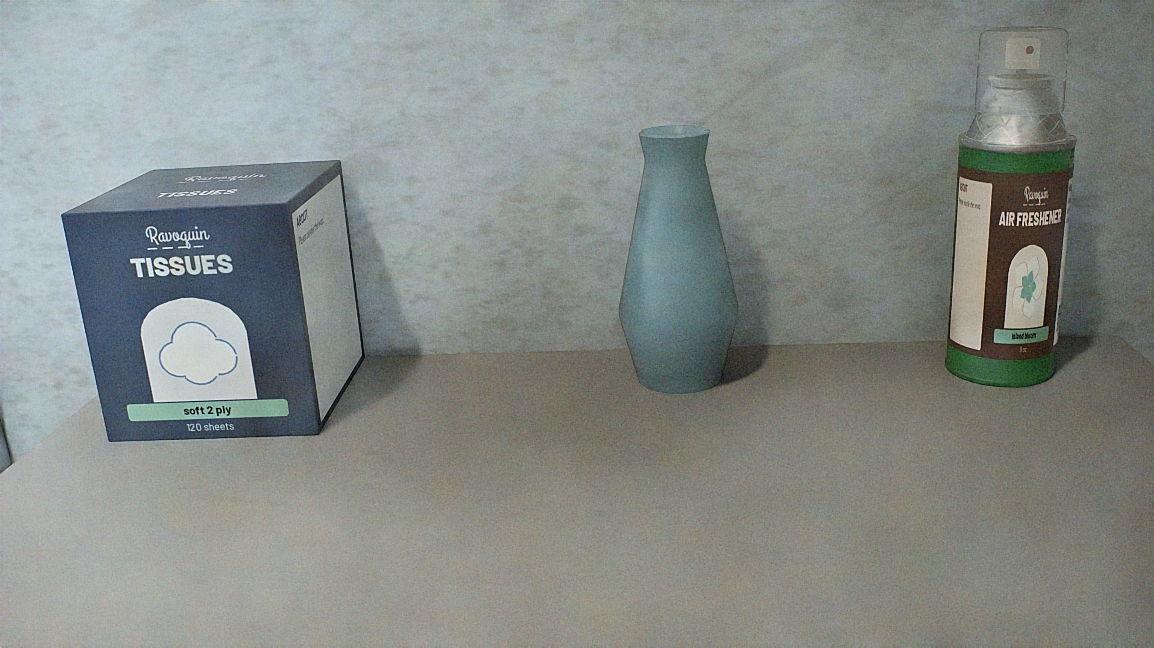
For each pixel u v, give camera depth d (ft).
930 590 1.330
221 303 1.791
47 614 1.375
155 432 1.872
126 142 2.130
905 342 2.148
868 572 1.376
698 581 1.378
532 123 2.070
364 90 2.068
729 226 2.113
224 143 2.119
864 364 2.048
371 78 2.060
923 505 1.530
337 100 2.078
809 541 1.456
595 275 2.163
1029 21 1.952
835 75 2.006
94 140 2.132
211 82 2.080
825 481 1.615
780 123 2.042
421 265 2.178
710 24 1.990
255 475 1.732
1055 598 1.298
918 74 1.996
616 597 1.354
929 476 1.611
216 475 1.738
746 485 1.616
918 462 1.656
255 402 1.848
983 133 1.820
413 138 2.093
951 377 1.966
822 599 1.325
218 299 1.788
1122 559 1.369
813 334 2.176
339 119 2.090
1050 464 1.625
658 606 1.330
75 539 1.559
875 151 2.048
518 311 2.198
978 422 1.779
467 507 1.596
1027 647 1.211
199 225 1.747
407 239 2.162
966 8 1.952
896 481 1.602
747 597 1.338
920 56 1.985
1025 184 1.787
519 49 2.025
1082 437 1.705
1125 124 2.002
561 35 2.012
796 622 1.283
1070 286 2.111
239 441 1.860
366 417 1.931
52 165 2.155
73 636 1.326
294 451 1.811
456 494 1.637
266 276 1.773
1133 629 1.230
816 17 1.974
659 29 1.998
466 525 1.546
